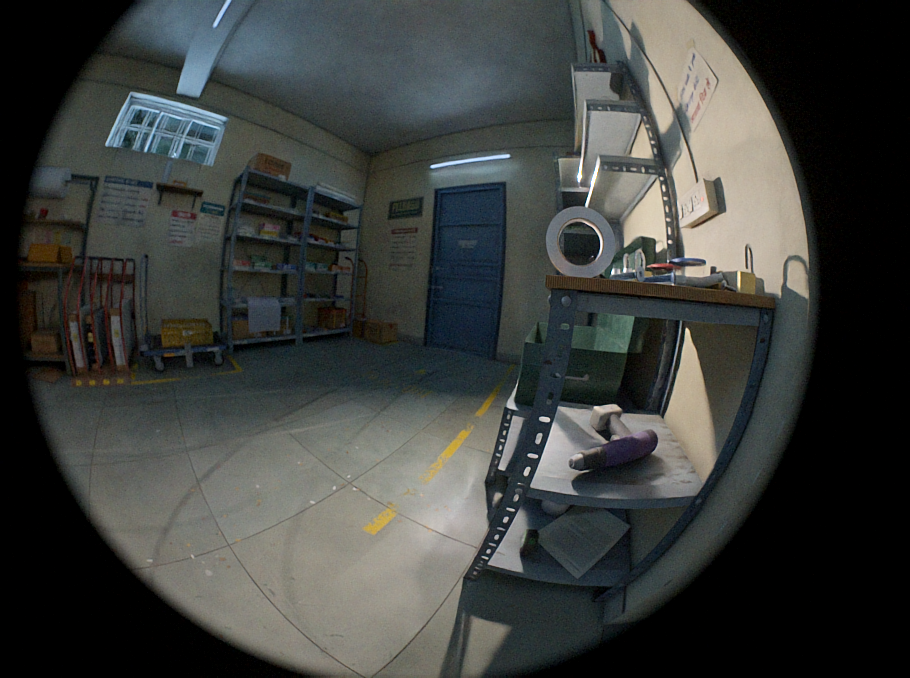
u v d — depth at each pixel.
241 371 1.562
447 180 3.048
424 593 0.278
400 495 0.709
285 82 1.811
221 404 1.037
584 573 0.189
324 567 0.326
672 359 0.434
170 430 0.620
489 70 1.698
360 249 3.866
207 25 0.525
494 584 0.289
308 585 0.245
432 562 0.396
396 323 3.289
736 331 0.175
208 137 2.497
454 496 0.711
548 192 2.352
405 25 1.222
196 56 0.767
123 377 0.693
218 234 1.982
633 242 0.672
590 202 1.019
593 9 0.413
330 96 2.207
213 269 1.977
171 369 1.167
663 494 0.159
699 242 0.336
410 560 0.403
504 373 2.220
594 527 0.333
